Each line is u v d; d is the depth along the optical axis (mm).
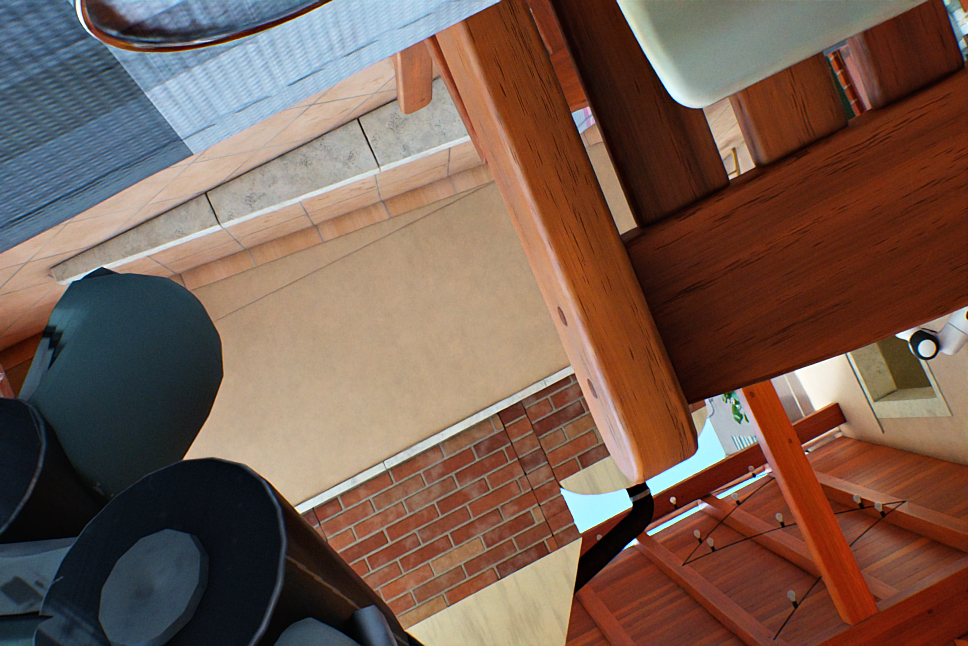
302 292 5704
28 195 202
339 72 220
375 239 5726
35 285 4833
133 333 110
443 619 5791
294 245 5701
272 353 5678
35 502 101
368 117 4781
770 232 521
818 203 524
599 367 502
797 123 526
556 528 5837
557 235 494
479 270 5741
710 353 521
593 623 8931
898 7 164
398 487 5823
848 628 5690
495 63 484
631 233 522
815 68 525
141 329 110
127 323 110
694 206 517
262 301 5694
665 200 519
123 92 180
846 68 6076
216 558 62
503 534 5825
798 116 526
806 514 5722
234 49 185
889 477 8889
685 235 515
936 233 534
